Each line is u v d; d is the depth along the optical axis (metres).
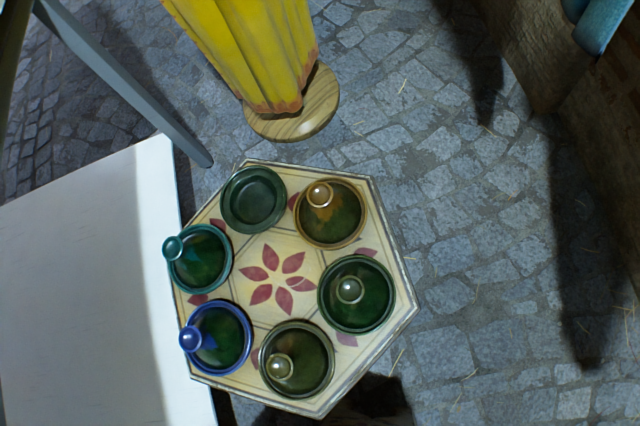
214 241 0.575
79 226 1.014
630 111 0.774
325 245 0.561
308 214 0.543
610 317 0.911
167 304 0.900
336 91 1.207
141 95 0.843
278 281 0.581
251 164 0.647
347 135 1.197
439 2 1.303
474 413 0.908
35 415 0.866
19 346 0.937
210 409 0.810
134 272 0.940
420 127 1.167
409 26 1.288
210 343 0.492
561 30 0.829
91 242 0.991
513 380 0.915
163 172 1.013
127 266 0.949
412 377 0.965
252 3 0.677
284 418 0.982
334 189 0.547
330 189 0.494
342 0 1.375
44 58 1.626
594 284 0.946
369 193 0.598
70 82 1.518
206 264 0.552
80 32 0.628
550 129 1.096
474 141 1.129
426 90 1.204
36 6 0.525
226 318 0.534
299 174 0.627
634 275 0.904
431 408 0.934
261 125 1.205
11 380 0.909
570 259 0.981
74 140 1.404
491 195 1.070
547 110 1.089
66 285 0.966
